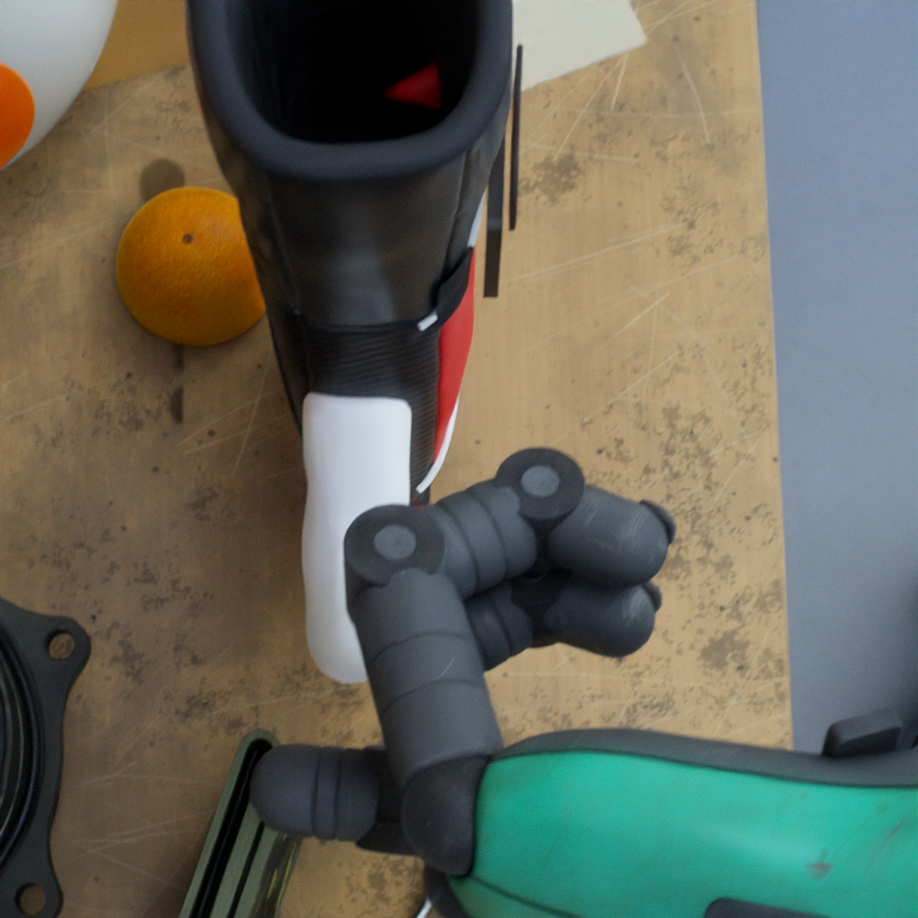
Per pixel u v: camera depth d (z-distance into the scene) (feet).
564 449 2.543
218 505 2.525
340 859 2.447
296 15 2.004
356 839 1.791
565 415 2.551
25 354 2.558
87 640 2.317
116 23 2.640
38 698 2.307
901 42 5.738
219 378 2.555
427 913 2.420
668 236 2.596
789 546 5.465
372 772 1.781
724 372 2.564
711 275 2.587
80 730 2.471
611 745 1.531
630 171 2.612
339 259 1.740
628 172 2.612
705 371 2.564
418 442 2.066
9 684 2.266
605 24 2.648
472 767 1.566
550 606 1.759
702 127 2.624
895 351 5.569
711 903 1.500
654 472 2.539
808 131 5.684
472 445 2.543
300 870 2.444
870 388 5.549
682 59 2.641
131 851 2.445
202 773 2.464
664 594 2.511
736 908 1.496
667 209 2.603
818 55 5.727
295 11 1.994
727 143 2.621
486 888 1.559
